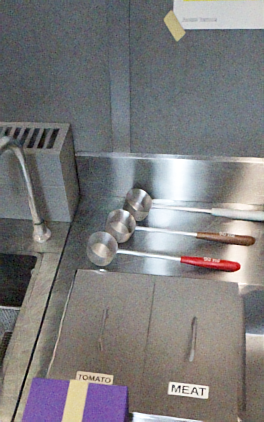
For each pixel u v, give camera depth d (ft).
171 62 2.179
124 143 2.638
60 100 2.464
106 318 2.414
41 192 2.697
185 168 2.675
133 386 2.178
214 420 2.050
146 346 2.296
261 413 2.565
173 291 2.477
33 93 2.454
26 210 2.864
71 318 2.433
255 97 2.264
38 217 2.655
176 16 1.991
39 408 1.508
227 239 2.609
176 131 2.515
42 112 2.551
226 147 2.553
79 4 2.017
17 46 2.236
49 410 1.501
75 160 2.822
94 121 2.547
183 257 2.532
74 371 2.251
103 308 2.452
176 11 1.974
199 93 2.295
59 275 2.641
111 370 2.236
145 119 2.481
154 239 2.739
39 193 2.707
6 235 2.866
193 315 2.378
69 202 2.785
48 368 2.300
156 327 2.355
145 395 2.146
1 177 2.641
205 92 2.285
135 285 2.523
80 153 2.733
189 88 2.280
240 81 2.204
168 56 2.156
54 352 2.349
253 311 2.633
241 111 2.343
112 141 2.647
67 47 2.199
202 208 2.855
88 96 2.415
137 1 1.967
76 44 2.178
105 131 2.594
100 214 2.902
